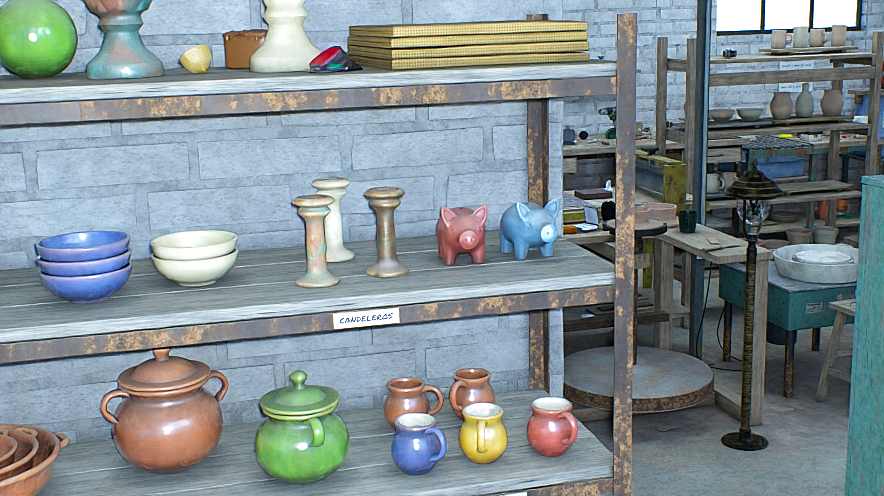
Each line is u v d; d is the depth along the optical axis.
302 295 1.799
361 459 2.029
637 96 8.149
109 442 2.144
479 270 1.936
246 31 1.942
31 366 2.116
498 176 2.282
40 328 1.665
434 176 2.250
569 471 1.953
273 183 2.167
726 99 8.339
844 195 6.277
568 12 7.879
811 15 8.462
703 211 5.386
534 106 2.254
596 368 4.942
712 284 7.128
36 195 2.056
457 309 1.829
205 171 2.125
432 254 2.071
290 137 2.157
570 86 1.800
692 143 5.962
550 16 2.243
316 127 2.166
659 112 6.262
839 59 6.432
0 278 1.976
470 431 1.976
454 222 1.944
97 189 2.083
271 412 1.882
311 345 2.253
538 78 1.788
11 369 2.107
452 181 2.259
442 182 2.258
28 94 1.593
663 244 5.414
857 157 8.416
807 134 8.024
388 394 2.154
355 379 2.291
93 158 2.067
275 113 2.140
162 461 1.934
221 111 1.664
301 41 1.836
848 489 3.395
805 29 6.196
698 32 5.243
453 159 2.248
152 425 1.922
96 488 1.936
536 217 1.971
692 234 4.949
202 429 1.956
